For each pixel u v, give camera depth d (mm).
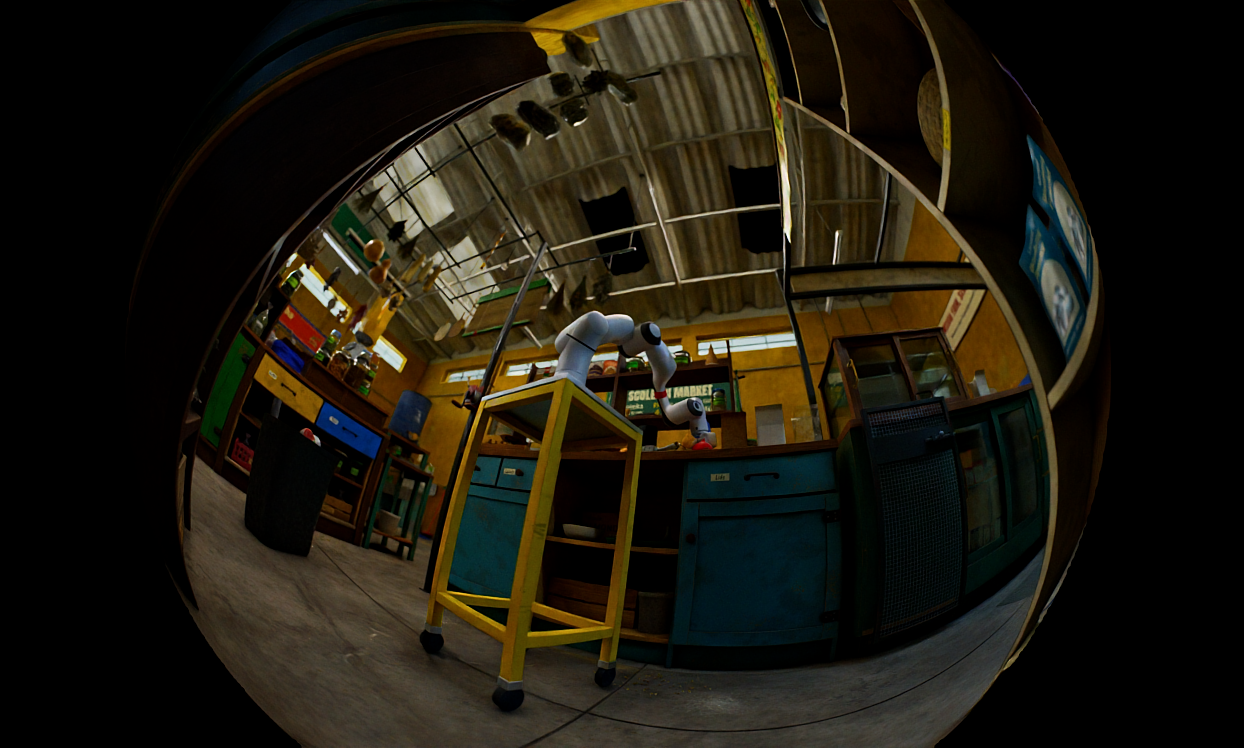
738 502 1036
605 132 3887
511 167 4436
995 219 227
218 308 167
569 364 1070
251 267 221
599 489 1790
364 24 183
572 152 4021
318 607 408
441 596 620
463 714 288
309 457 822
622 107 3335
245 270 210
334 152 324
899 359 1096
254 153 149
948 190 257
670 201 4387
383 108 396
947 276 1622
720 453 1158
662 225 4434
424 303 6773
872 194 3505
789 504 962
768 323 5188
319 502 863
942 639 291
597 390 2191
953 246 2176
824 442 1023
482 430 934
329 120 282
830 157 3353
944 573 485
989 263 217
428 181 4578
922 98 199
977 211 246
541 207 4742
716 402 1714
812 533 876
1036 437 430
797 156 3380
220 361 320
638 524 1537
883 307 4450
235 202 152
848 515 920
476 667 544
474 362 7436
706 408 4712
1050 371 100
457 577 1189
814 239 4218
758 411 1280
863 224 3769
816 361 4472
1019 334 162
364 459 1853
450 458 5954
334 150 322
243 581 190
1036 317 137
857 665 464
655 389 1507
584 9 887
